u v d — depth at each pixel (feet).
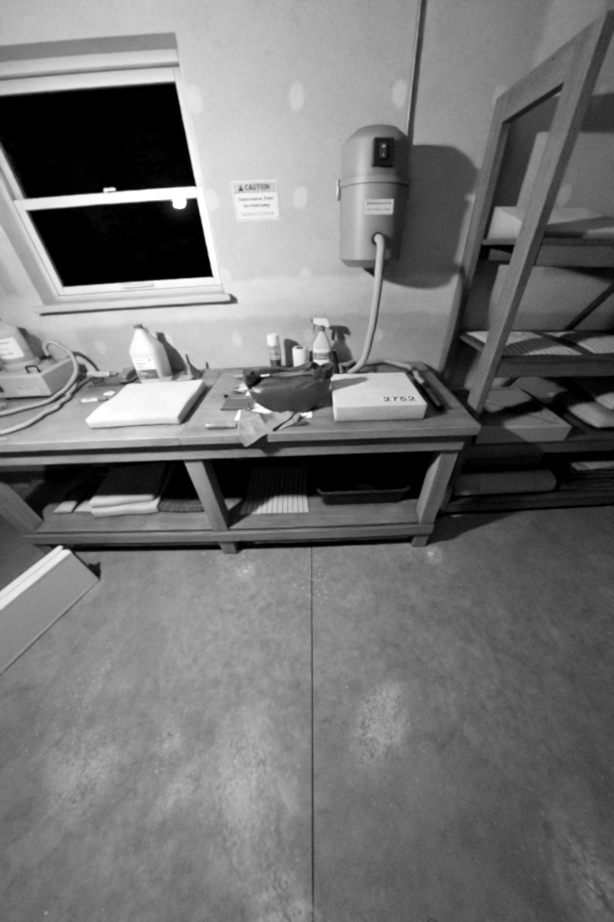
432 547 5.273
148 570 5.008
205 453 3.711
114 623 4.267
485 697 3.441
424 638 4.031
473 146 3.574
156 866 2.460
